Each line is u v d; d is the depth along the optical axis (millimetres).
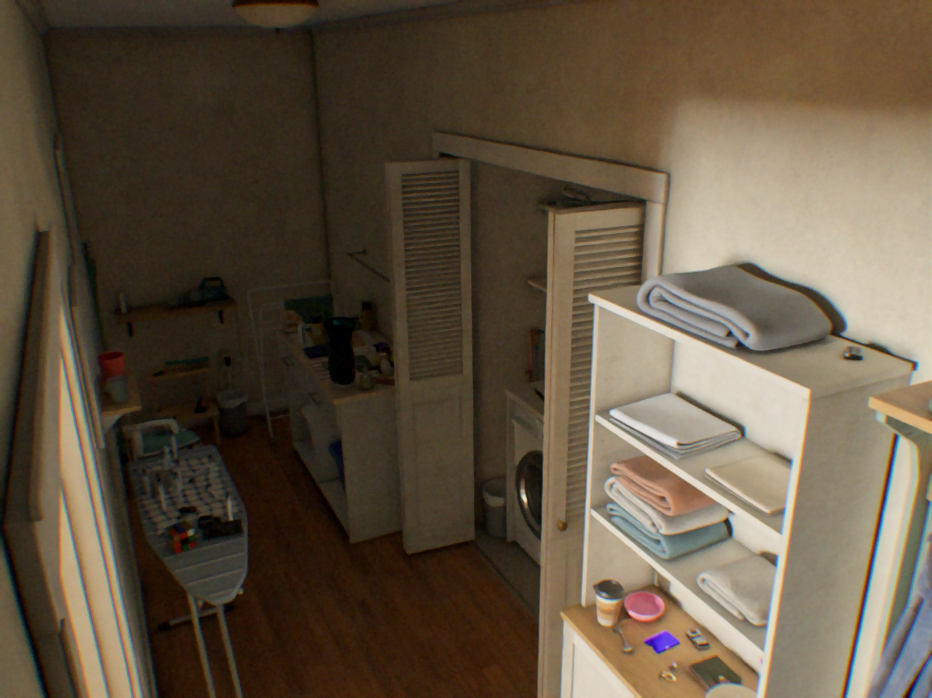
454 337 3852
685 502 2089
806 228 1864
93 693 1685
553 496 2602
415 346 3801
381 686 3296
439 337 3833
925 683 1561
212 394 5660
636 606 2503
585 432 2574
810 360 1677
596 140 2562
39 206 1592
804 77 1798
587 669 2442
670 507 2116
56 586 588
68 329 1489
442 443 4010
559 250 2317
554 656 2839
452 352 3877
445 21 3406
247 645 3538
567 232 2308
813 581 1755
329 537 4337
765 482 1882
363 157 4671
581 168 2631
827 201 1798
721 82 2031
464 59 3304
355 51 4500
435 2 3180
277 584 3952
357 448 4111
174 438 3291
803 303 1800
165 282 5284
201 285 5258
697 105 2123
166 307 5252
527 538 4112
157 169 5048
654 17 2217
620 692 2271
